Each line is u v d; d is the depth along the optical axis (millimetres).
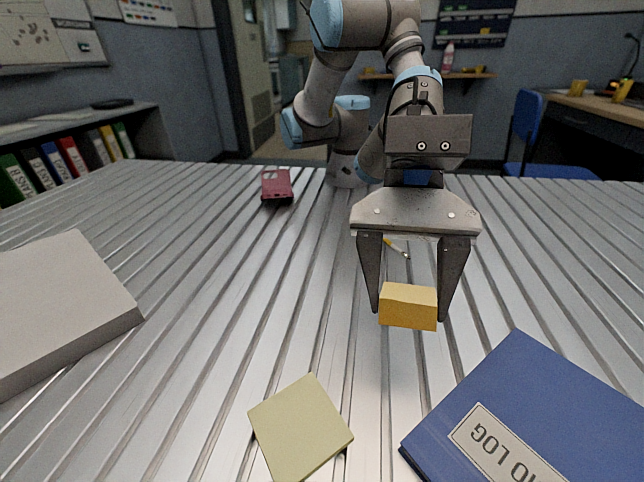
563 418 261
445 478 226
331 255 498
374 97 2657
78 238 503
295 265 477
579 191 694
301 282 442
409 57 446
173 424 279
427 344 346
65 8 1484
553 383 288
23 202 699
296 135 610
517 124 1468
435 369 319
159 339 365
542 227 561
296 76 6520
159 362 333
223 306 403
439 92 329
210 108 2883
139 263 489
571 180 751
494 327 365
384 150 228
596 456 237
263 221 601
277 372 332
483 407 269
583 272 450
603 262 469
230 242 538
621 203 643
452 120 217
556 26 2181
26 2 1322
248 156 3287
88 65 1615
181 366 328
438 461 236
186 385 309
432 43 2361
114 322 353
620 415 263
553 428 255
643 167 2028
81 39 1573
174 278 455
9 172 1098
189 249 521
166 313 395
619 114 1412
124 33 1852
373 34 432
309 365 326
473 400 275
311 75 512
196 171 874
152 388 307
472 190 710
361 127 675
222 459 253
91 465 252
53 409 292
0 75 1263
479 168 2856
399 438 264
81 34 1572
